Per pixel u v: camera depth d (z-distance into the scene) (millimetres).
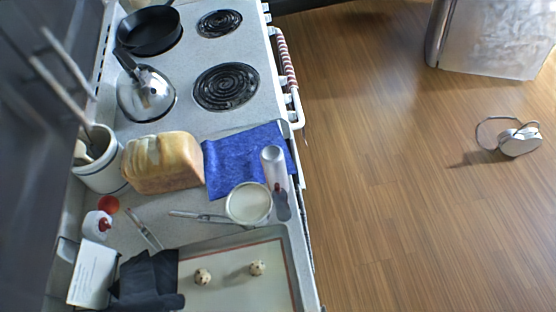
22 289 383
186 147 961
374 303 1677
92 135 1040
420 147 2115
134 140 983
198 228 981
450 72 2410
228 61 1347
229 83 1279
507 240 1756
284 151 1081
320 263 1813
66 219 978
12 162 410
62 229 952
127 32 1498
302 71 2593
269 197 924
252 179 1033
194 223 991
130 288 822
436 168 2025
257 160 1071
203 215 995
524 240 1745
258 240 938
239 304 851
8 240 388
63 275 918
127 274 879
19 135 429
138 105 1168
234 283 880
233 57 1356
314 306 832
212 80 1286
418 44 2598
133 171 955
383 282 1723
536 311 1571
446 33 2196
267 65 1309
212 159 1083
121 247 978
